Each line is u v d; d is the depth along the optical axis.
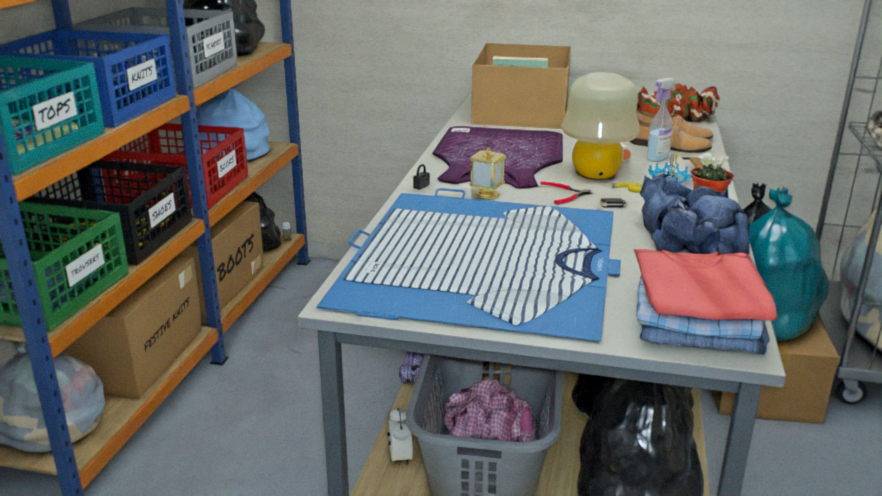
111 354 2.611
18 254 2.006
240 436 2.753
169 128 3.252
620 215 2.271
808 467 2.628
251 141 3.398
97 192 2.962
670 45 3.244
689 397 2.518
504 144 2.790
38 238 2.679
